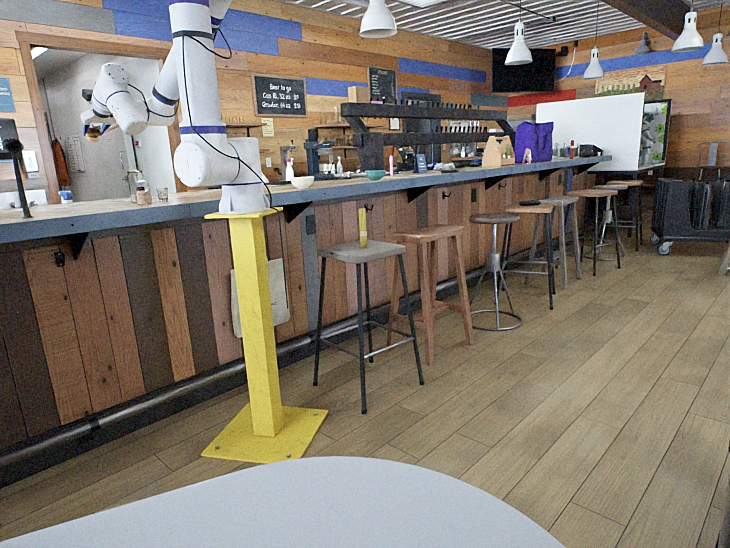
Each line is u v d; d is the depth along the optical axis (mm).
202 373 2468
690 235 4925
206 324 2451
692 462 1840
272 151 6172
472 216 3293
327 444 2073
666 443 1962
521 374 2618
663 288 3993
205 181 1673
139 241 2153
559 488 1737
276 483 513
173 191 5506
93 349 2074
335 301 3101
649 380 2482
